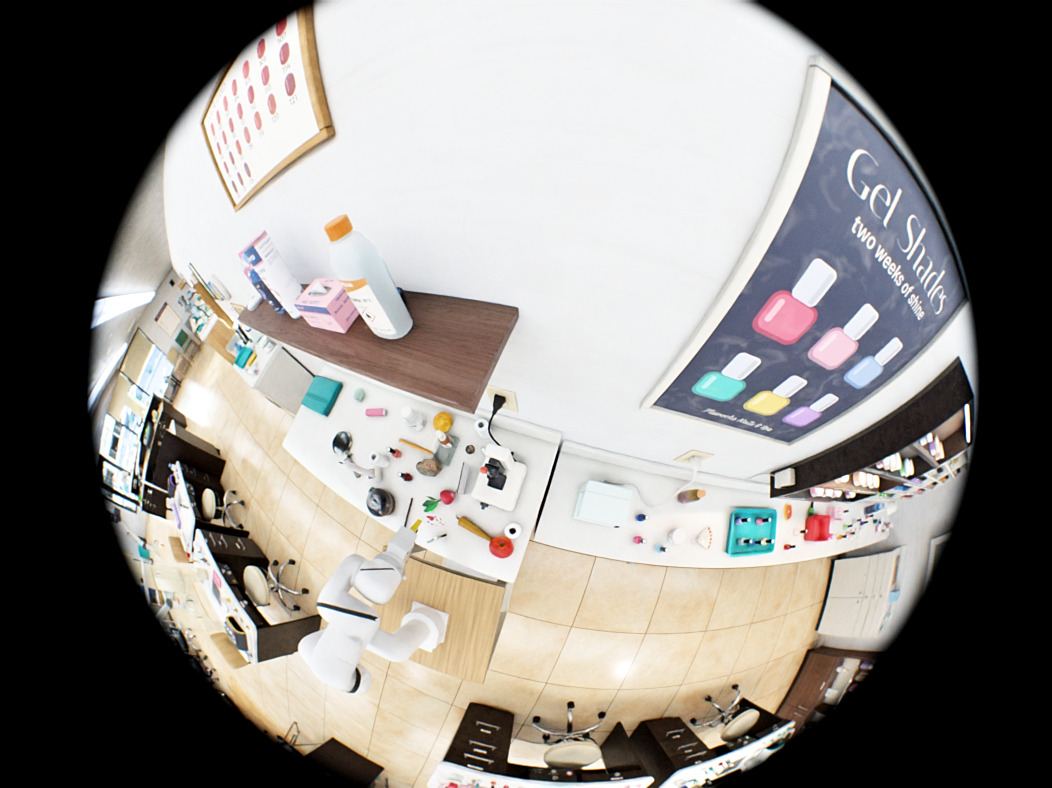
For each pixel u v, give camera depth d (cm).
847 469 26.0
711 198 14.8
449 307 36.2
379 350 32.5
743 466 60.1
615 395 48.9
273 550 112.5
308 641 16.7
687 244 19.9
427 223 26.5
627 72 7.8
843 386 20.6
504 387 61.2
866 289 9.4
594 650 98.2
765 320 21.6
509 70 9.4
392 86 9.9
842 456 29.0
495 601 59.0
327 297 30.3
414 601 56.7
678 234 19.4
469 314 35.3
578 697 75.3
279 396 123.9
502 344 33.3
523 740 47.7
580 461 86.8
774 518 65.1
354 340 33.7
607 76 8.6
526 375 52.9
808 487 38.4
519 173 19.0
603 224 21.6
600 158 15.7
